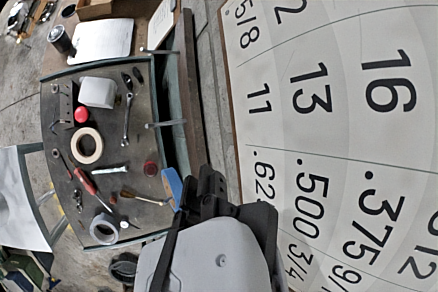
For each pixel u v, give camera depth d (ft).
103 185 1.261
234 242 0.167
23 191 0.573
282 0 0.240
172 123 0.867
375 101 0.164
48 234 0.796
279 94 0.348
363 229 0.199
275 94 0.359
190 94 0.801
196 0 0.682
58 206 2.612
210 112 0.799
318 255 0.301
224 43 0.493
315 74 0.252
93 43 1.153
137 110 1.410
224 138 0.749
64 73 0.863
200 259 0.169
